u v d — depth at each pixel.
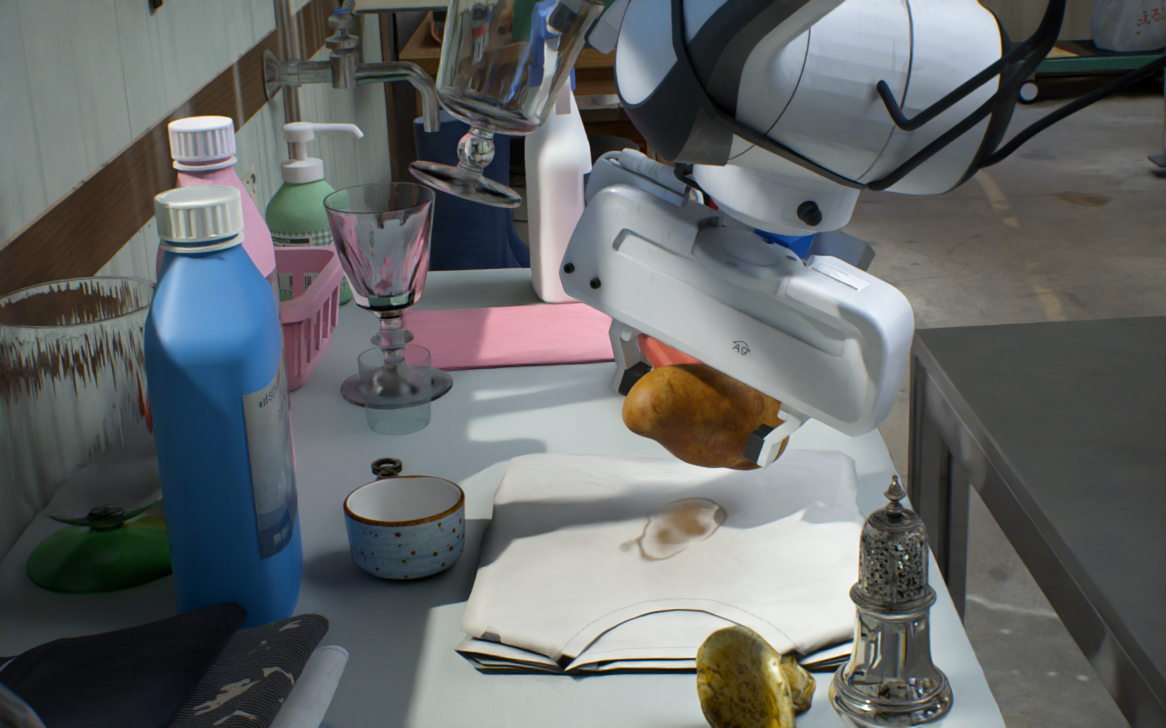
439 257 2.586
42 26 1.156
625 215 0.945
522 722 0.827
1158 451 1.070
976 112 0.711
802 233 0.901
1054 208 4.893
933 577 0.954
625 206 0.944
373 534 0.961
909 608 0.721
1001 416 1.138
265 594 0.913
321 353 1.348
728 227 0.959
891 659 0.730
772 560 0.954
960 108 0.760
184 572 0.907
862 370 0.901
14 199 1.090
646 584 0.940
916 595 0.724
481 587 0.930
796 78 0.737
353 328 1.436
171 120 1.479
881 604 0.724
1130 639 0.857
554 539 0.989
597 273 0.966
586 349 1.346
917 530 0.718
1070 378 1.201
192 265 0.883
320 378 1.319
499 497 1.036
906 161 0.763
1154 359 1.231
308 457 1.165
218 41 1.678
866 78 0.746
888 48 0.748
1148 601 0.883
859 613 0.735
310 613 0.946
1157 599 0.885
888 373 0.901
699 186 0.918
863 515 1.002
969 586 2.695
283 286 1.484
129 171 1.345
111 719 0.772
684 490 1.055
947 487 1.330
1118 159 5.440
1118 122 5.976
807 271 0.911
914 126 0.718
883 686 0.733
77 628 0.941
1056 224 4.727
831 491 1.021
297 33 2.097
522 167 3.206
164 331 0.869
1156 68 0.757
